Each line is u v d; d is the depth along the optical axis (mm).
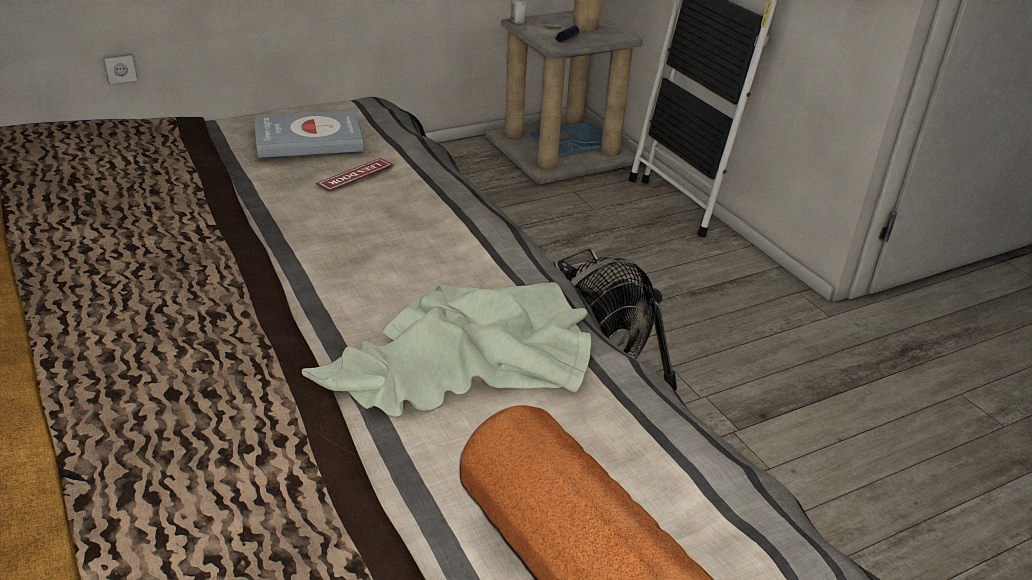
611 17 3285
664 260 2753
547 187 3107
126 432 1148
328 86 3058
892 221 2477
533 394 1345
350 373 1332
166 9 2696
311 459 1187
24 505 1013
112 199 1664
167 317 1379
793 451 2095
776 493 1198
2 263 1408
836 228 2529
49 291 1392
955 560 1854
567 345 1407
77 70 2672
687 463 1220
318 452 1200
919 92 2268
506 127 3334
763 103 2677
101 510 1042
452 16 3131
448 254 1652
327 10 2920
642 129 3072
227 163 1916
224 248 1591
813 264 2644
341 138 1951
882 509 1960
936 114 2321
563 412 1315
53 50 2615
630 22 3186
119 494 1062
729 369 2333
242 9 2796
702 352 2387
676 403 1351
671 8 2963
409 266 1614
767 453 2087
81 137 1855
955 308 2605
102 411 1177
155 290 1436
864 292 2631
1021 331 2525
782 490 1215
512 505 1015
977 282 2724
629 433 1279
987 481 2042
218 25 2789
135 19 2671
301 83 3009
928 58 2216
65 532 999
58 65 2641
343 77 3066
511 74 3210
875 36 2262
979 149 2490
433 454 1235
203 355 1311
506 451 1052
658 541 929
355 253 1638
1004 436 2168
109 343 1300
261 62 2910
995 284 2719
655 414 1304
